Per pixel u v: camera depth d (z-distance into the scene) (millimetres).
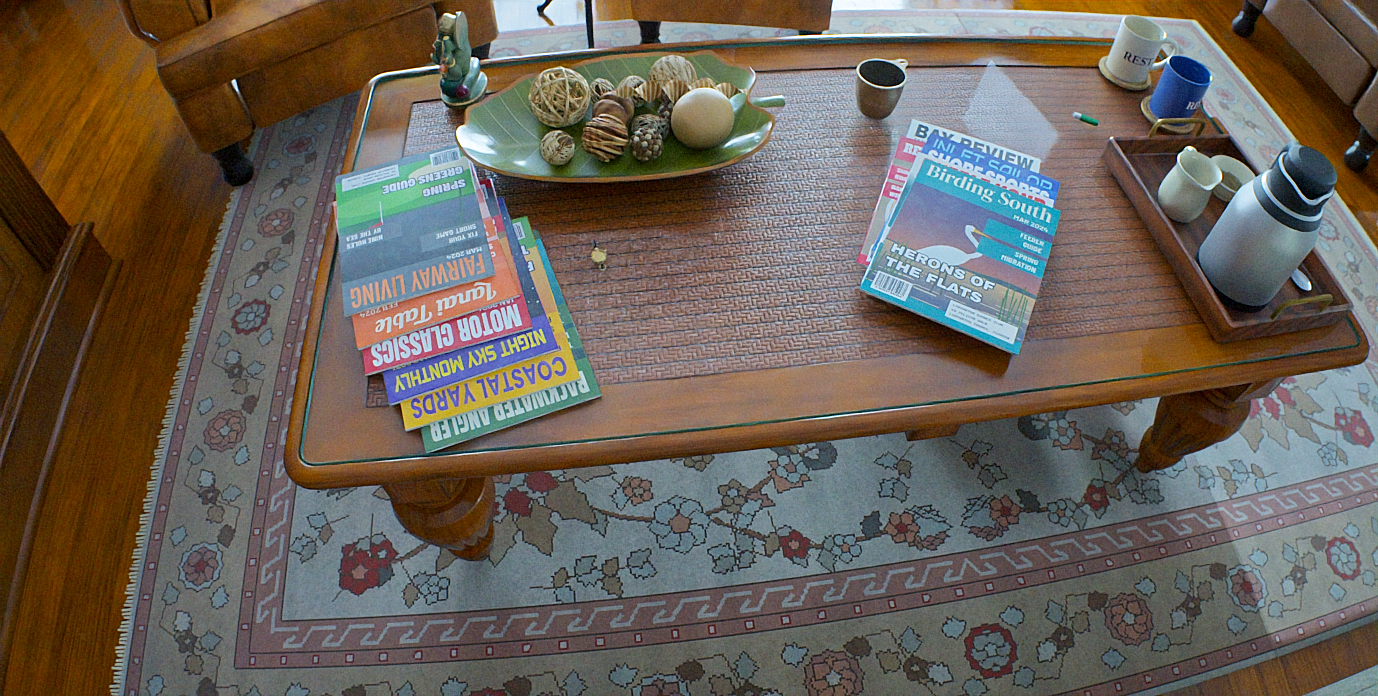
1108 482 1387
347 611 1241
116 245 1735
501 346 915
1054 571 1290
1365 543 1291
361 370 913
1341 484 1370
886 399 897
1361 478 1376
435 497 988
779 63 1265
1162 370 922
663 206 1073
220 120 1647
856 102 1213
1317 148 2017
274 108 1706
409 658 1200
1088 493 1375
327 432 864
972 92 1240
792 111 1196
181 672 1159
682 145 1113
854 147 1150
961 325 917
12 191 1326
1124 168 1087
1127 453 1422
